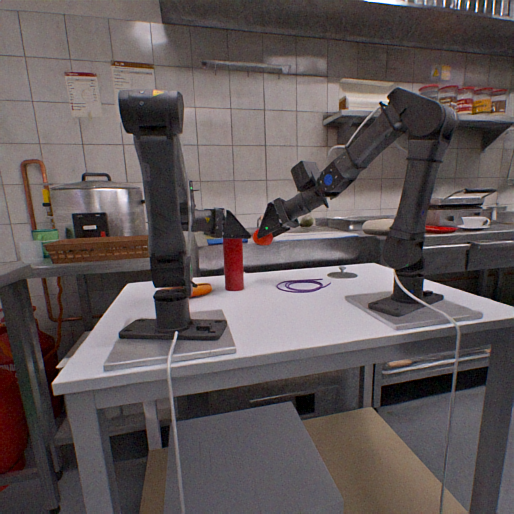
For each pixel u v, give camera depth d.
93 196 1.270
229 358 0.502
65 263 1.100
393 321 0.599
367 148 0.685
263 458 0.846
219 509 0.708
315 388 1.363
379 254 1.405
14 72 1.524
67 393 0.453
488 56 2.113
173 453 0.873
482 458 0.743
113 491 0.528
